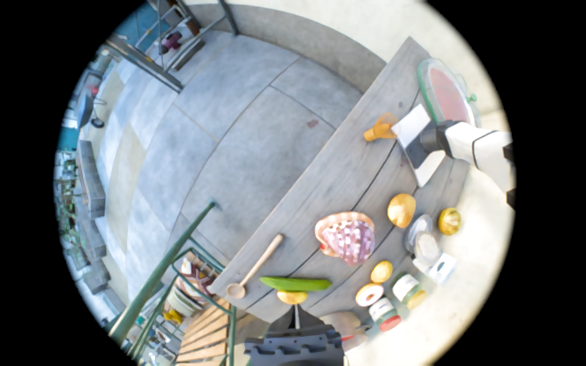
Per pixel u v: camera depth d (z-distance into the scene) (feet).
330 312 1.090
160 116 3.508
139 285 4.403
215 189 3.558
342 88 3.189
